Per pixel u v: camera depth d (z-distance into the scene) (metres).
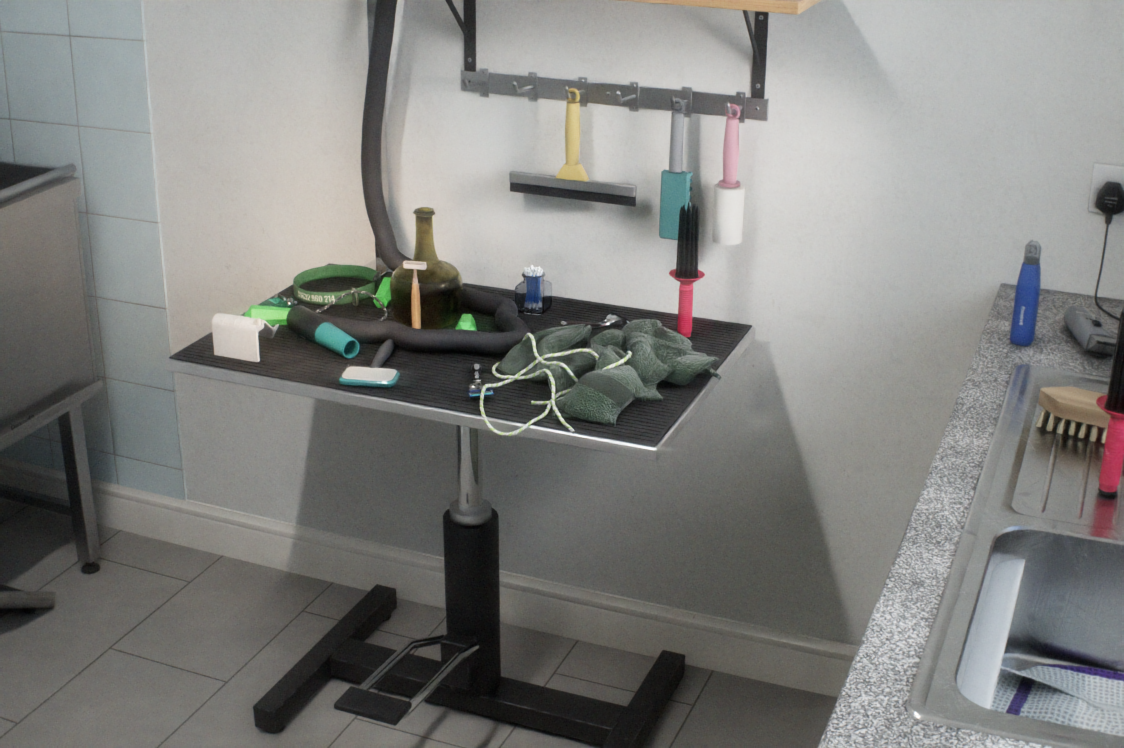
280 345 2.593
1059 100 2.406
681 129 2.613
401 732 2.836
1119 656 1.735
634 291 2.827
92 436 3.496
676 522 2.971
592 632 3.125
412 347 2.549
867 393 2.719
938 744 1.347
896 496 2.769
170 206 3.175
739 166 2.660
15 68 3.201
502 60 2.762
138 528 3.532
